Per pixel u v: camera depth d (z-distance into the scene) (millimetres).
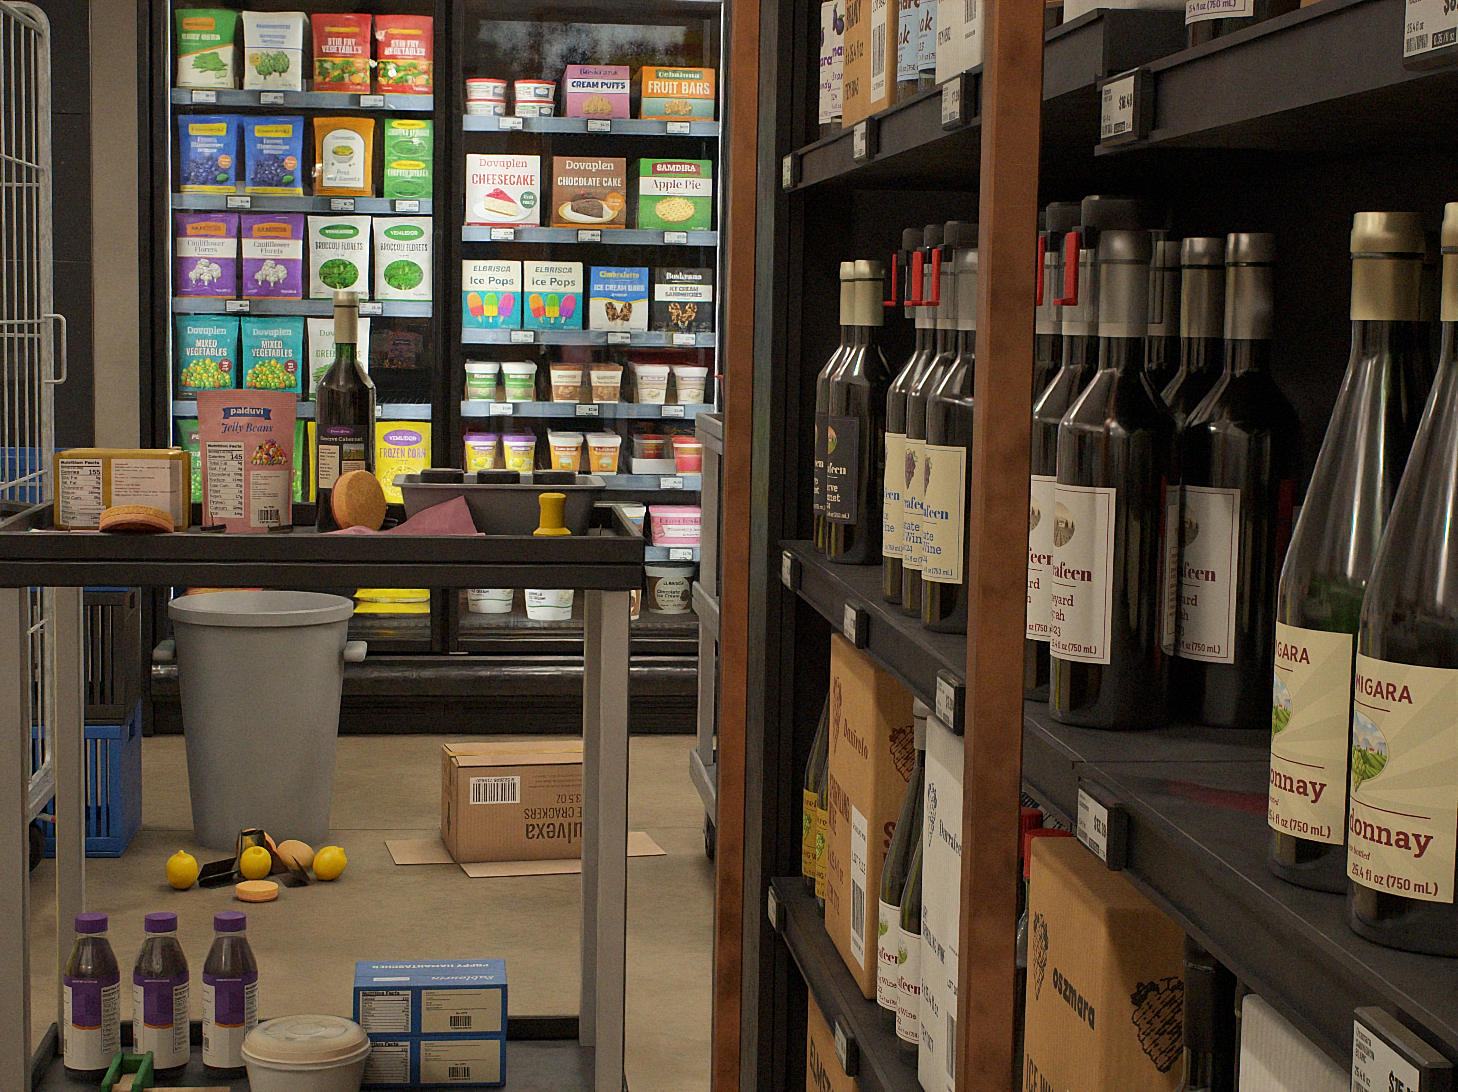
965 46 1762
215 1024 2982
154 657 5098
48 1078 2978
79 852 3053
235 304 6517
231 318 6579
